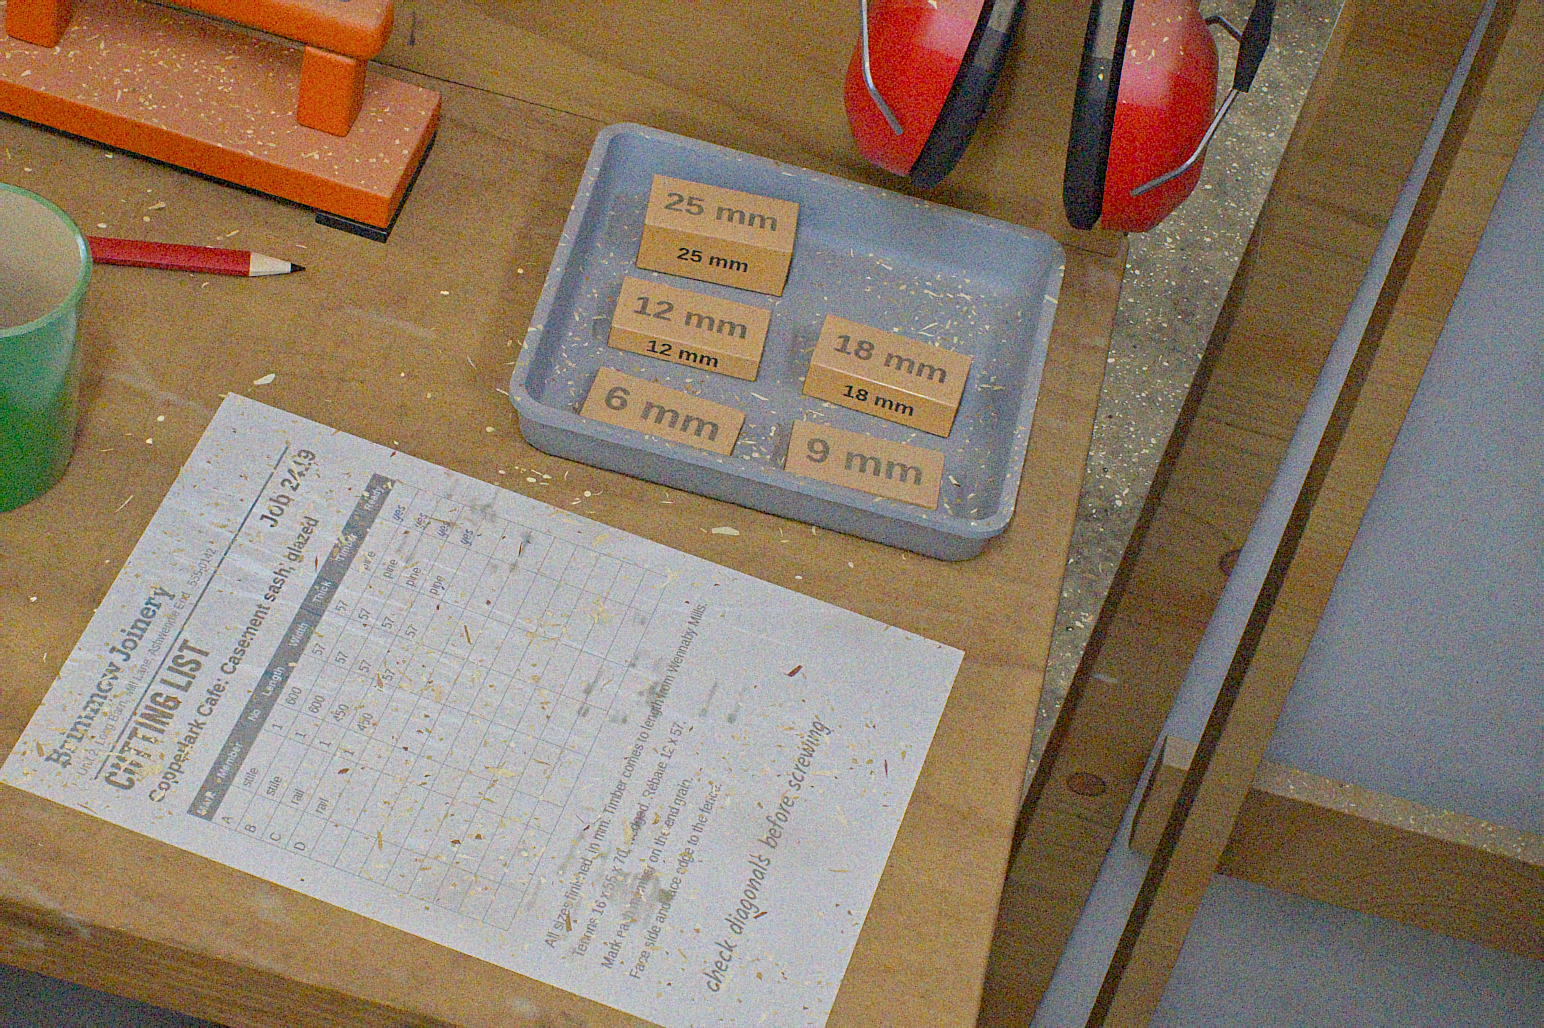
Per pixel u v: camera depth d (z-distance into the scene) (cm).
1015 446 150.2
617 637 144.4
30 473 143.2
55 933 133.2
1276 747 201.2
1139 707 193.2
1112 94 146.1
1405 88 153.8
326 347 152.5
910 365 153.6
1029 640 147.5
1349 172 158.4
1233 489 177.2
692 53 160.4
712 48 160.0
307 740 138.8
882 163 150.9
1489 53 145.4
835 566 148.6
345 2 152.9
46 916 132.6
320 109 156.0
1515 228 165.4
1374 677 194.1
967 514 151.1
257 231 156.4
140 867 134.0
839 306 158.1
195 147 155.9
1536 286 168.0
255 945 132.5
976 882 139.1
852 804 140.6
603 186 159.0
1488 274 168.1
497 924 134.5
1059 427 155.6
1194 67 146.6
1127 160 146.8
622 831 138.2
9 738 137.0
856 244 160.3
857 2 156.7
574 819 138.2
